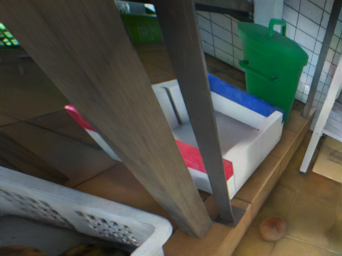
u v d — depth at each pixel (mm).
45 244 237
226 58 805
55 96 376
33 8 74
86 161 323
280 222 496
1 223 233
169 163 174
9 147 223
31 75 384
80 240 253
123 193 315
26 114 331
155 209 320
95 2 87
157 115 142
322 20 646
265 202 581
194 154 295
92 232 253
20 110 331
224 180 242
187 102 154
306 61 525
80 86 101
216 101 518
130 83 115
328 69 765
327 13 629
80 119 268
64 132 338
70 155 318
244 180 426
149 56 606
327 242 582
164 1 103
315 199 684
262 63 471
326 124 585
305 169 715
